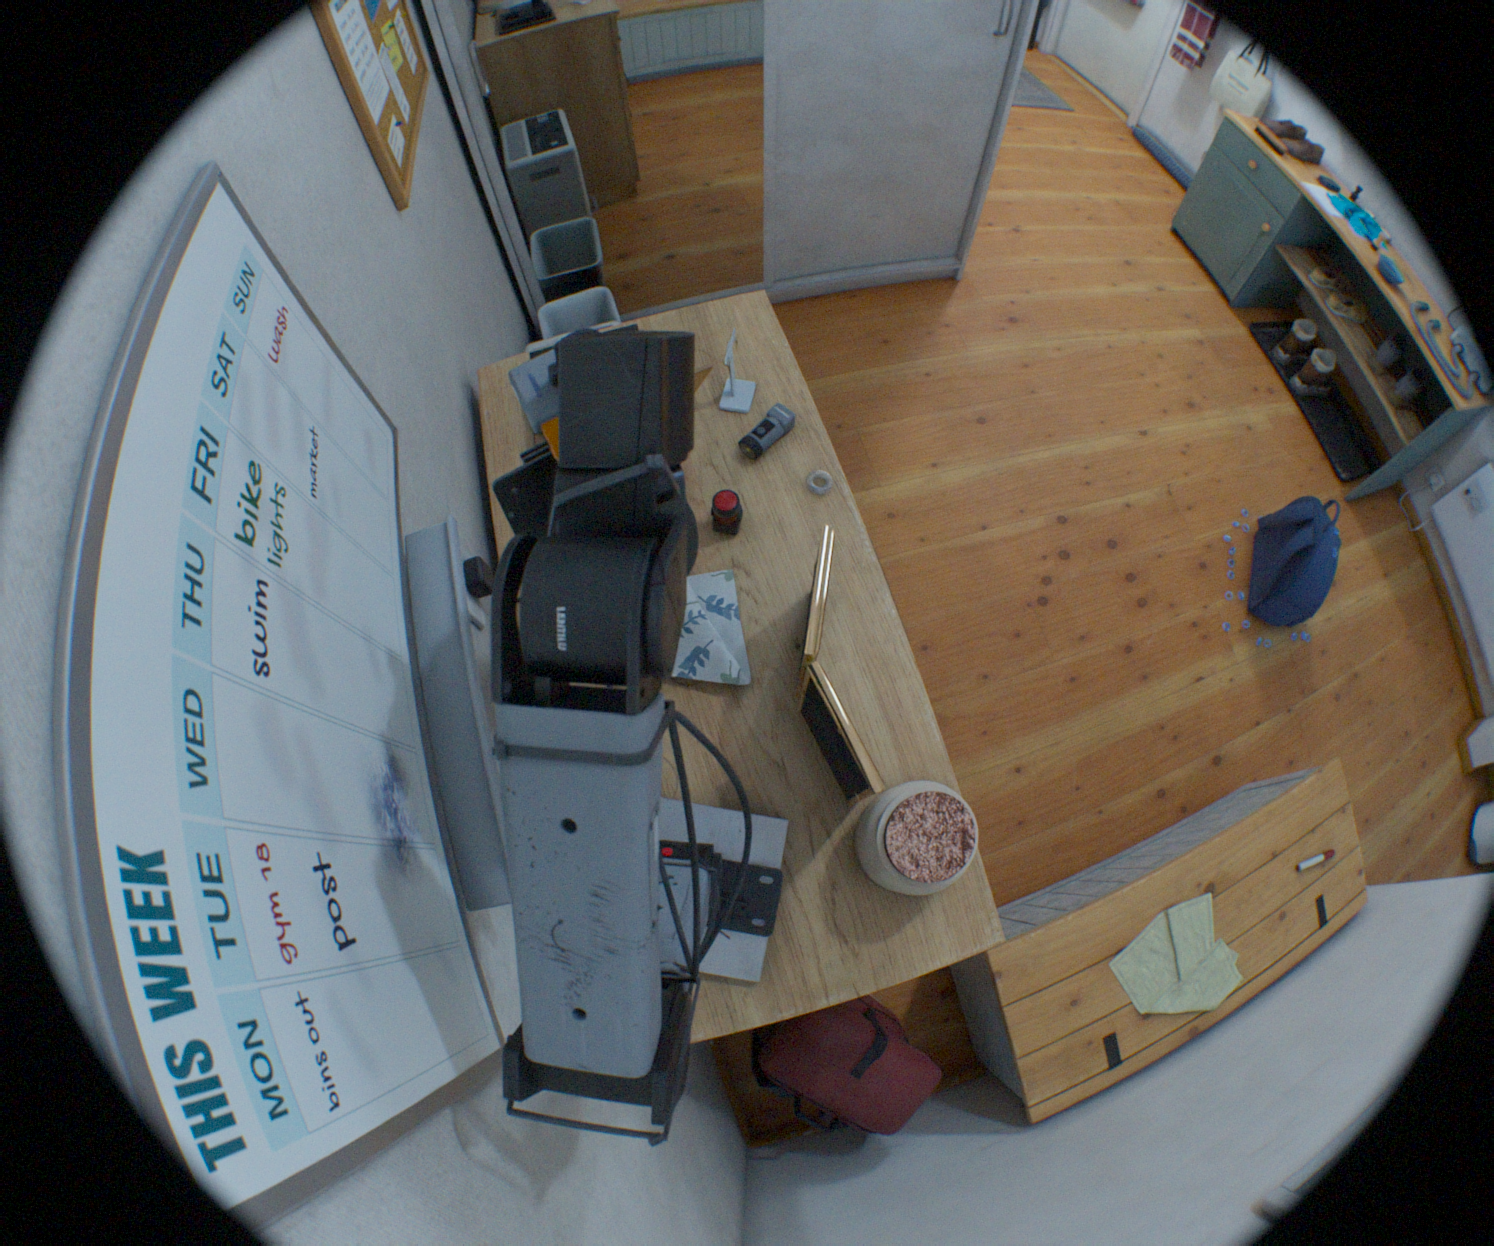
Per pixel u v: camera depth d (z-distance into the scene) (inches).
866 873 28.70
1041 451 73.56
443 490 29.18
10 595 5.05
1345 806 44.04
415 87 29.62
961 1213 30.66
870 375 76.32
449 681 20.43
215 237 10.39
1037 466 72.97
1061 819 61.95
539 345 53.38
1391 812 60.02
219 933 7.86
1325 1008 31.78
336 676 15.00
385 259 24.80
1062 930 42.60
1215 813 55.12
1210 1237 17.34
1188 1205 21.02
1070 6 92.57
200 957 7.14
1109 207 88.75
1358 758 62.40
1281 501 72.53
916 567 69.38
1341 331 62.54
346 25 17.07
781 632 32.39
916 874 24.78
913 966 27.98
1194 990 40.20
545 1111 18.32
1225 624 67.57
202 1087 5.74
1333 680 65.41
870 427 74.18
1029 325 79.31
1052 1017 40.73
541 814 10.08
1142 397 76.42
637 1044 10.46
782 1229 34.74
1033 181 89.71
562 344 10.43
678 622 11.28
